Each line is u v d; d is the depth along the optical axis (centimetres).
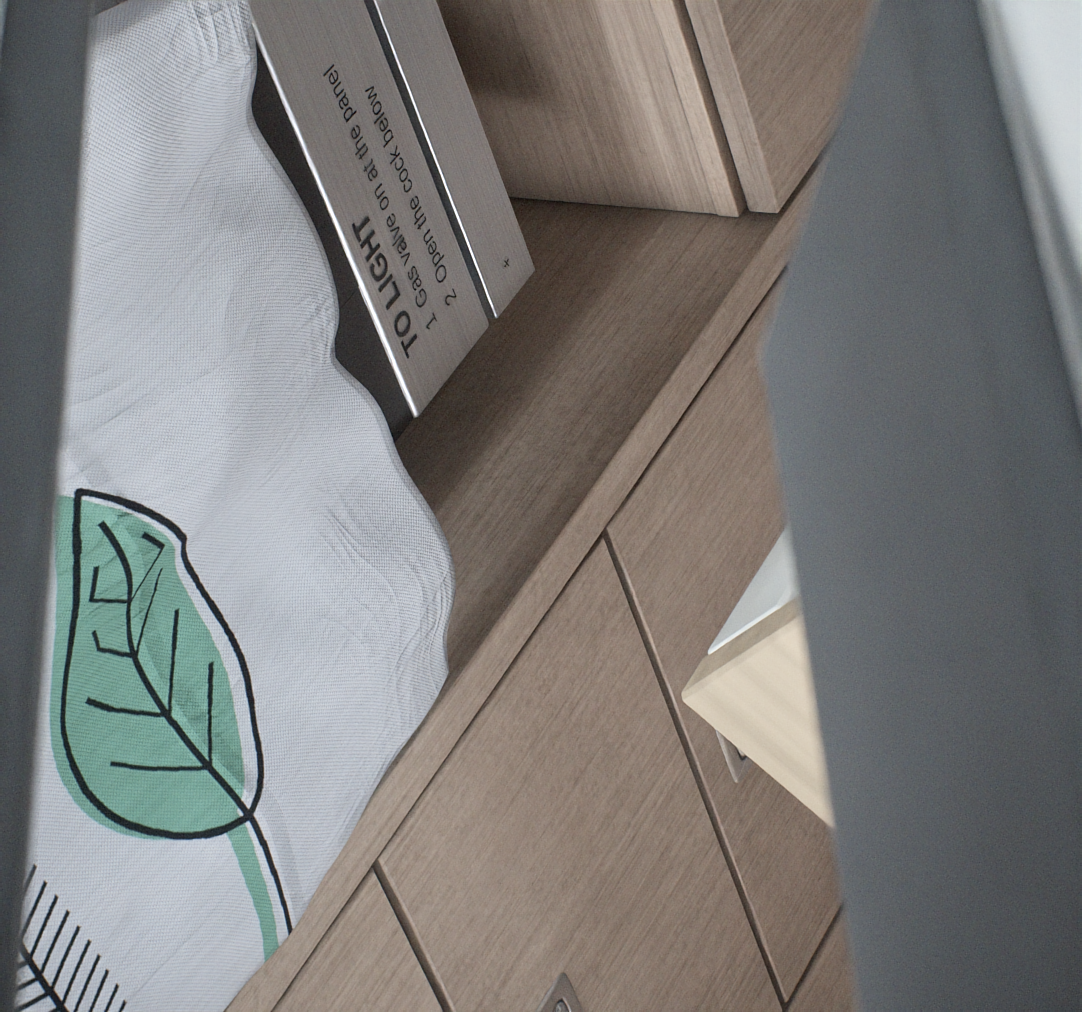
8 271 5.6
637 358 113.6
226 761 87.1
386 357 104.8
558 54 117.9
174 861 85.3
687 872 117.6
